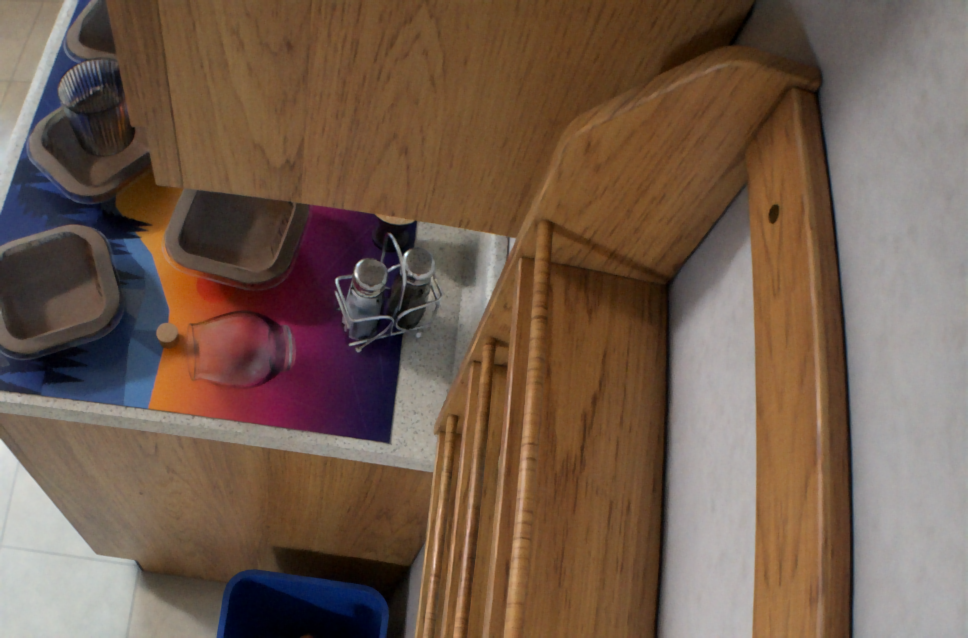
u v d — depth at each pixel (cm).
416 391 106.5
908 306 24.9
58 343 98.5
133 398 103.3
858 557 26.8
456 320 108.8
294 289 107.7
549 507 43.7
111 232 107.4
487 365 55.2
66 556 190.7
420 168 54.1
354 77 46.7
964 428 21.9
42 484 135.3
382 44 43.9
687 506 41.4
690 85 32.3
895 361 25.6
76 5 114.7
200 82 48.2
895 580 24.6
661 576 43.6
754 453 35.1
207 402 103.9
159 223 108.1
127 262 106.7
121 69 51.0
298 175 56.3
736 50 30.6
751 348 36.2
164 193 109.1
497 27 41.6
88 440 112.9
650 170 37.9
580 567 43.3
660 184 38.8
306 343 106.4
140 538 162.3
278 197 58.9
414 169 54.3
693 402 42.1
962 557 21.6
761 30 36.4
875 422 26.5
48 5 220.2
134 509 143.2
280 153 54.2
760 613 30.4
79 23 108.0
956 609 21.6
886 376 26.0
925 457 23.7
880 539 25.6
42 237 101.0
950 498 22.3
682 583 40.9
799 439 29.0
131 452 115.6
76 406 102.7
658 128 35.1
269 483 121.5
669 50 41.0
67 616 188.2
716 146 35.5
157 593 190.8
